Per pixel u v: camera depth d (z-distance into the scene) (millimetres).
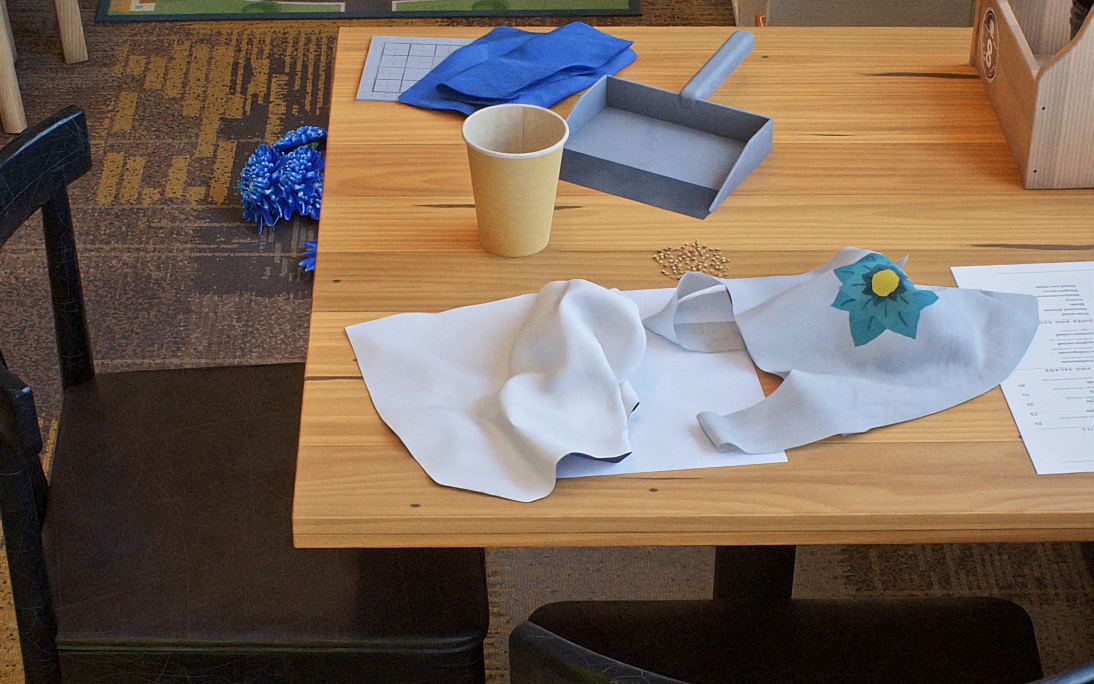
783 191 2264
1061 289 2132
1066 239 2202
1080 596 2946
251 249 3565
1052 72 2203
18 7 4195
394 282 2132
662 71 2452
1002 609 2213
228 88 3961
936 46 2504
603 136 2336
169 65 4024
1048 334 2075
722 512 1875
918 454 1937
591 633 2178
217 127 3857
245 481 2351
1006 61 2334
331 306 2100
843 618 2198
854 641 2172
